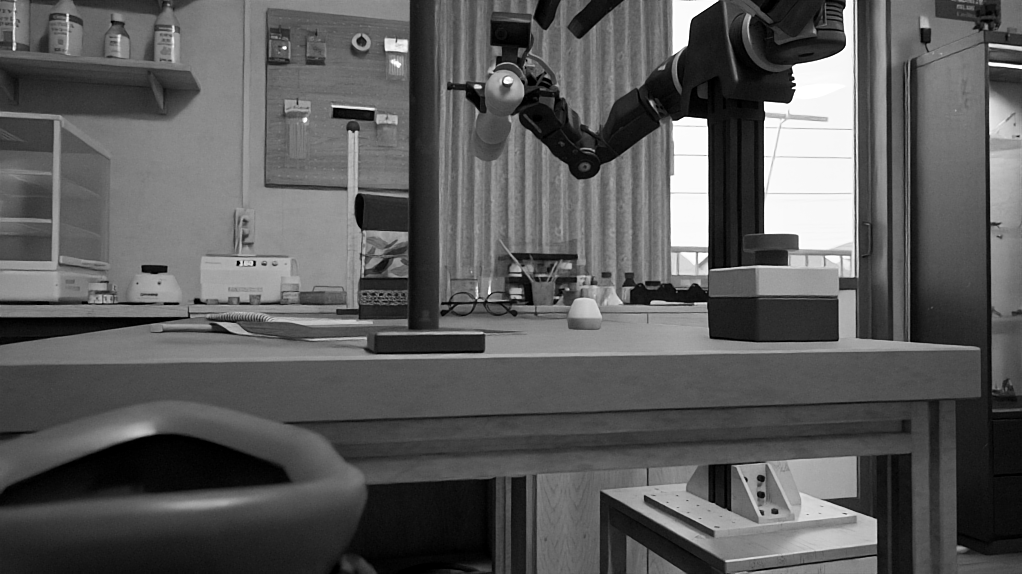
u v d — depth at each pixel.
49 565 0.159
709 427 0.444
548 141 1.350
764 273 0.529
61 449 0.230
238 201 2.120
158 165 2.069
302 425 0.385
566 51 2.355
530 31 1.226
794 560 0.957
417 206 0.425
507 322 0.996
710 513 1.097
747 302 0.539
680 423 0.438
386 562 2.084
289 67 2.142
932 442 0.491
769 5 0.897
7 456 0.216
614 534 1.241
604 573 1.249
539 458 0.417
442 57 2.214
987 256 2.350
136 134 2.056
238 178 2.121
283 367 0.374
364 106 1.523
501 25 1.222
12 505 0.222
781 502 1.083
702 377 0.431
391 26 2.218
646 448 0.433
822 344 0.506
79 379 0.351
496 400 0.401
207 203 2.099
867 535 1.028
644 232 2.358
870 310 2.737
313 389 0.377
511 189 2.256
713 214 1.165
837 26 0.970
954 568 0.485
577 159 1.371
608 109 2.346
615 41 2.394
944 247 2.505
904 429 0.486
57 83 2.009
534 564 1.799
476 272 2.142
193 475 0.262
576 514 1.809
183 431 0.254
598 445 0.434
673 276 2.553
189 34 2.095
